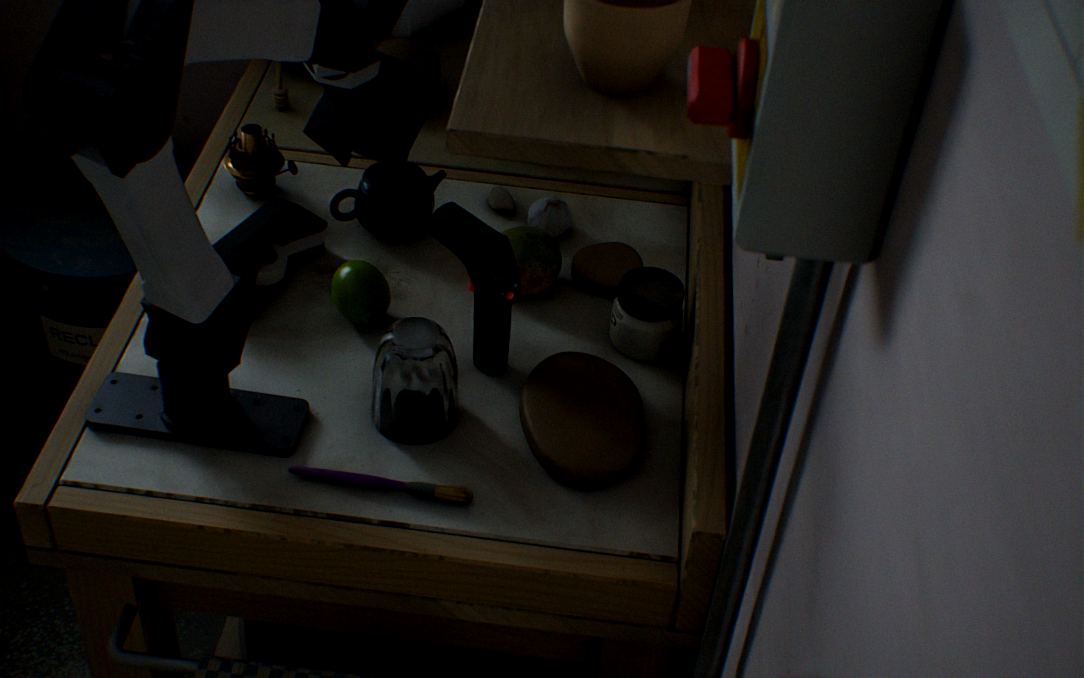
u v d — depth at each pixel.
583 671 1.856
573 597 1.173
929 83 0.629
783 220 0.683
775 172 0.665
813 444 0.815
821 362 0.821
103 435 1.241
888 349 0.648
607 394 1.284
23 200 2.061
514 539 1.179
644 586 1.152
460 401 1.304
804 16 0.610
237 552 1.184
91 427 1.244
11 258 1.962
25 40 2.167
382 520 1.184
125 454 1.224
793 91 0.635
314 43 1.139
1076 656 0.377
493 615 1.202
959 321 0.532
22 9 2.130
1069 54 0.433
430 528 1.182
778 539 0.902
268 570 1.196
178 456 1.227
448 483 1.222
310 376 1.318
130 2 0.993
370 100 1.277
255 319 1.377
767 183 0.670
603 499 1.218
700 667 1.019
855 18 0.608
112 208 1.052
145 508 1.180
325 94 1.357
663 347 1.354
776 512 0.923
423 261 1.468
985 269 0.506
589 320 1.409
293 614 1.300
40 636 2.024
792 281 0.777
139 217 1.045
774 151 0.658
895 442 0.613
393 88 1.320
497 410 1.298
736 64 0.709
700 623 1.176
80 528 1.187
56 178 2.108
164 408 1.235
